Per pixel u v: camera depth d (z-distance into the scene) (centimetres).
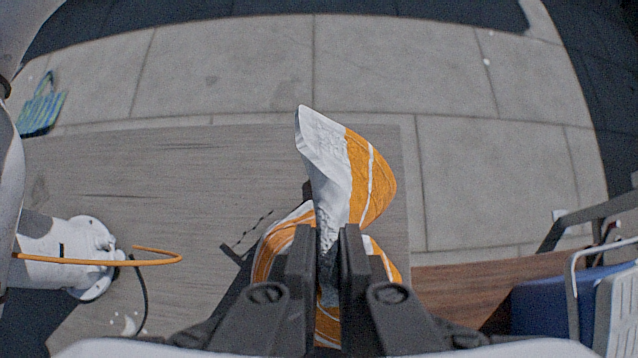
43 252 24.7
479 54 145.9
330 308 11.9
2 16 10.6
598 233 92.6
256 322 6.1
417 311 6.3
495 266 72.7
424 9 154.2
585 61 149.9
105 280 35.6
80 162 41.6
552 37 153.8
